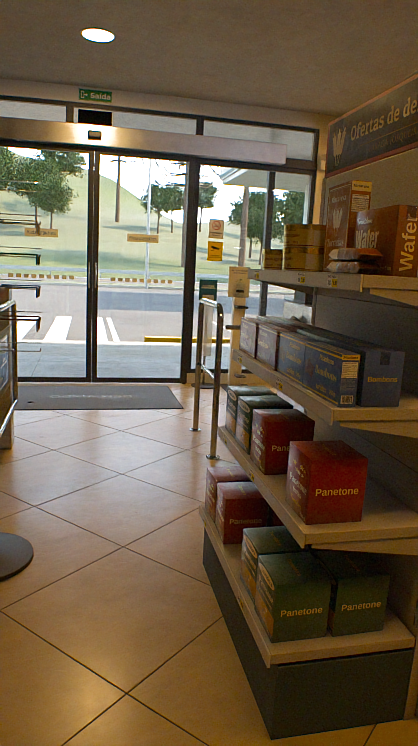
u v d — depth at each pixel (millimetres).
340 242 1508
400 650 1447
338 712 1437
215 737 1410
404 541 1373
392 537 1359
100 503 2777
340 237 1508
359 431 1770
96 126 4967
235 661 1698
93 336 5413
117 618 1877
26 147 4950
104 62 4359
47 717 1441
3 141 4899
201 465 3389
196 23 3566
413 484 1471
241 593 1608
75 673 1608
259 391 2033
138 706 1499
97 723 1433
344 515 1365
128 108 5132
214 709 1503
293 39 3737
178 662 1681
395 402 1304
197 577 2158
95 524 2551
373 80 4441
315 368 1391
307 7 3259
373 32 3545
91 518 2609
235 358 2072
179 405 4793
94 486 2984
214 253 5595
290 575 1409
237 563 1774
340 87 4664
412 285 1235
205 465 3393
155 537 2460
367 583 1421
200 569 2217
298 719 1413
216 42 3861
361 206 1453
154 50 4064
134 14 3474
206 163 5383
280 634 1394
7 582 2048
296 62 4157
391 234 1258
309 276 1489
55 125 4892
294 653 1366
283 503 1468
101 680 1587
